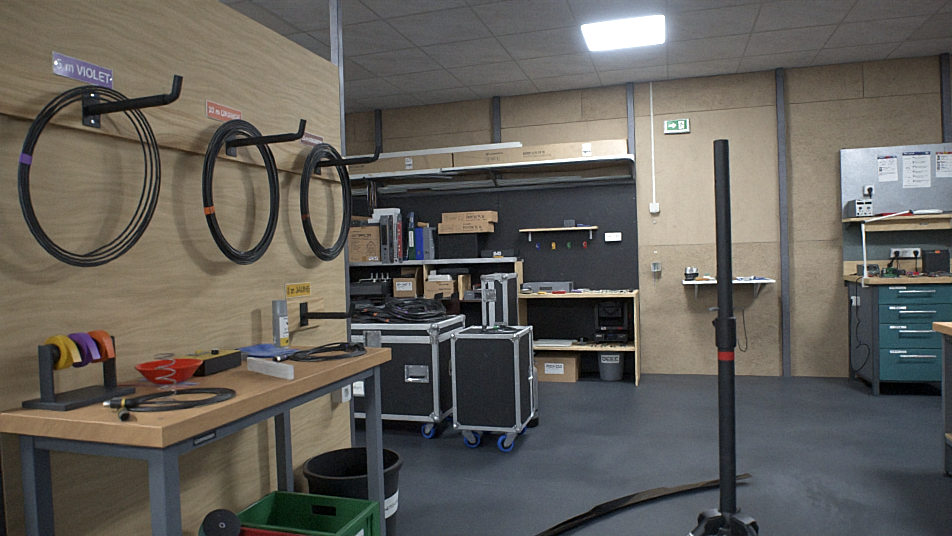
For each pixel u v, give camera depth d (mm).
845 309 5408
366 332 4049
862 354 4943
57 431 1216
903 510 2645
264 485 2157
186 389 1447
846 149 5293
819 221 5453
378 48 4711
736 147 5640
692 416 4333
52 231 1425
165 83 1767
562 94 6092
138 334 1658
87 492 1491
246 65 2118
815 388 5037
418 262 6159
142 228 1579
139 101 1442
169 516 1185
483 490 3088
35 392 1374
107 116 1551
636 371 5391
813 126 5447
